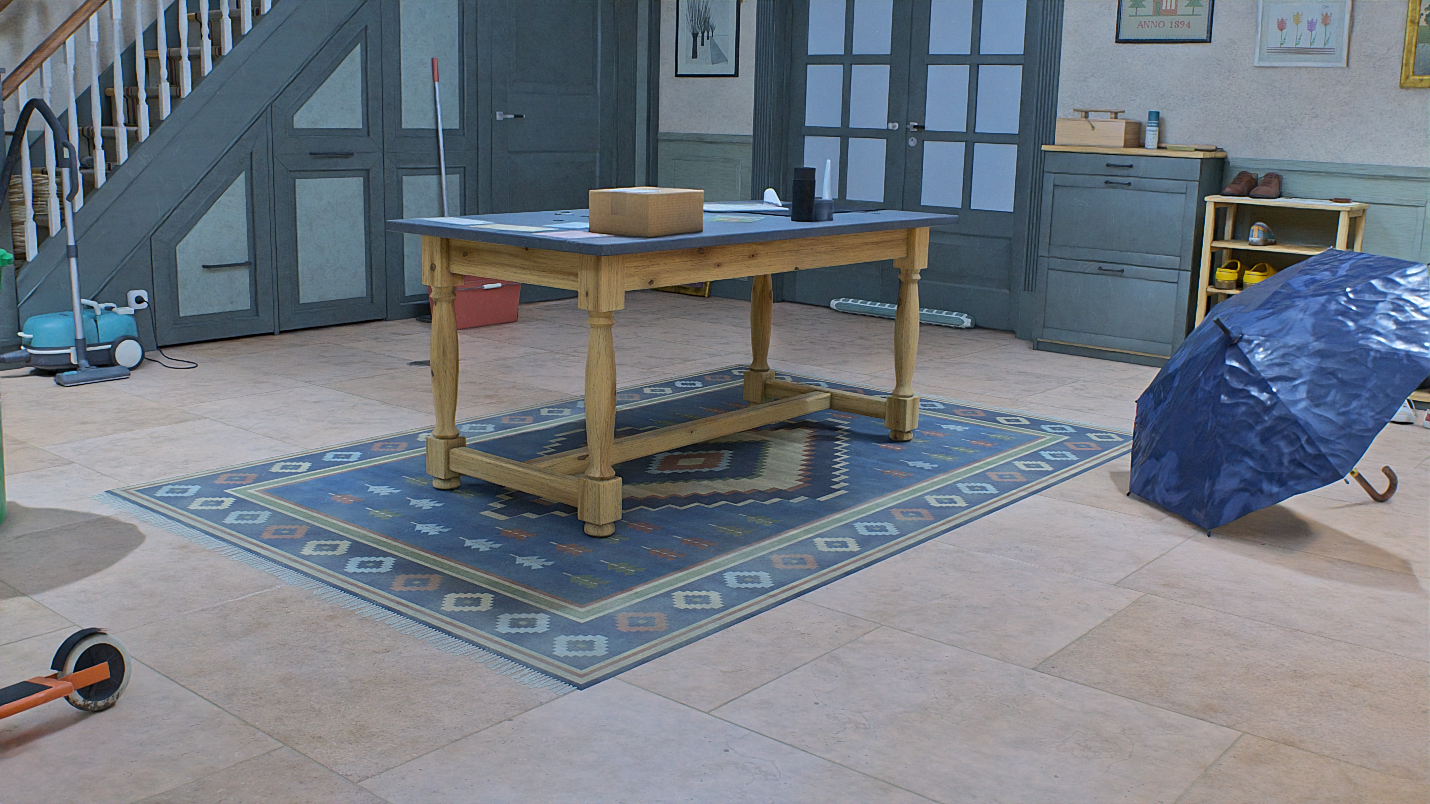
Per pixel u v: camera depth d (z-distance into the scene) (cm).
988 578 327.1
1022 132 683.8
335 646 275.2
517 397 517.2
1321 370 353.8
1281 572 336.0
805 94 766.6
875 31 732.3
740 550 341.8
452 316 378.7
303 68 630.4
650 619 293.8
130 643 272.9
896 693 260.4
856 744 238.7
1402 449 470.1
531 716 246.3
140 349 549.2
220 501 370.6
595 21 771.9
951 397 538.6
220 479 392.2
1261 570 337.3
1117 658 279.7
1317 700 260.4
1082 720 250.1
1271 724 249.5
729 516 370.4
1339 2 565.2
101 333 538.6
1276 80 589.5
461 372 562.8
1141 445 404.8
